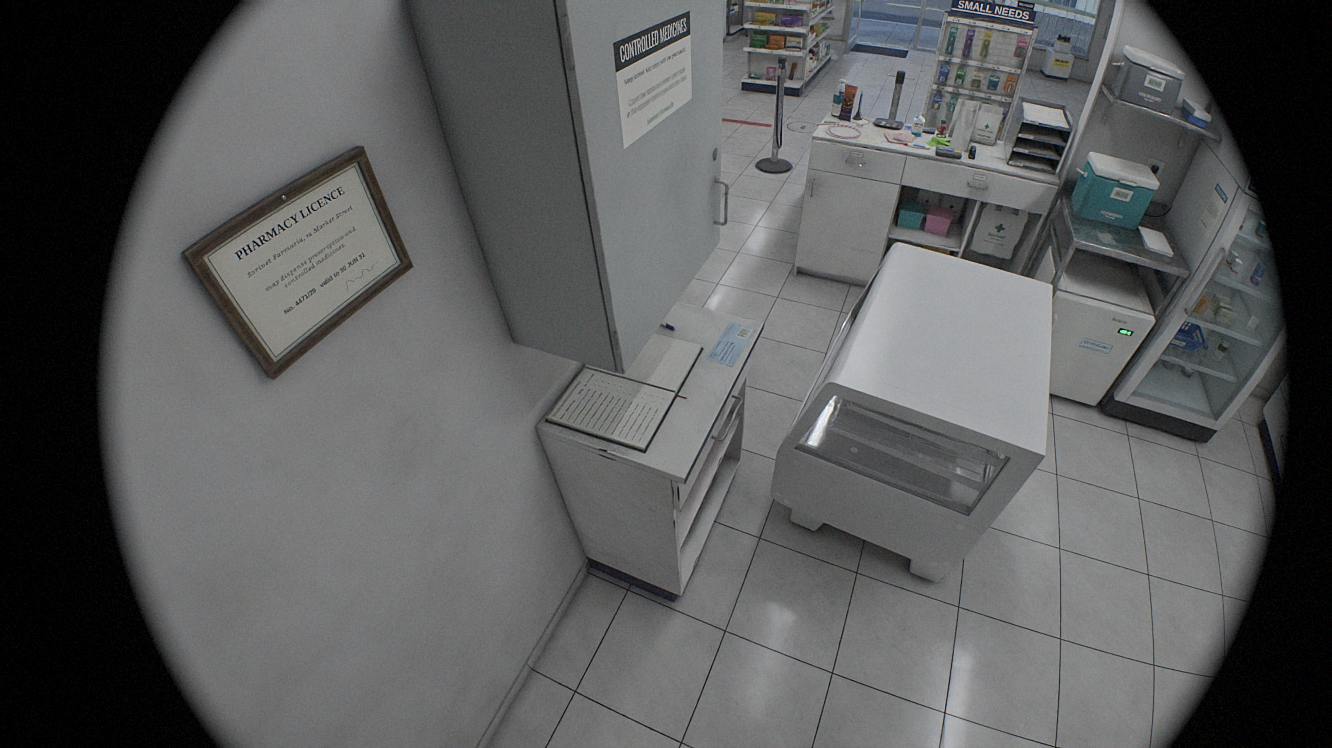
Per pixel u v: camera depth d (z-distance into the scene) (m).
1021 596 1.915
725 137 5.135
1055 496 2.219
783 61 3.950
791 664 1.789
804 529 2.156
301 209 0.664
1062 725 1.579
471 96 0.787
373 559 0.977
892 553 2.070
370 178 0.745
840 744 1.603
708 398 1.465
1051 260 2.449
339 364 0.804
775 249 3.656
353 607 0.952
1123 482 2.249
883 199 2.829
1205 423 2.268
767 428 2.534
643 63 0.850
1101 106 2.111
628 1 0.754
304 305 0.711
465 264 1.011
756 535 2.142
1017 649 1.777
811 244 3.201
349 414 0.847
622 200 0.922
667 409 1.435
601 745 1.618
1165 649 1.707
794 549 2.095
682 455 1.329
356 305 0.788
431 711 1.278
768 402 2.652
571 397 1.458
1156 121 2.031
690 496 1.798
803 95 6.084
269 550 0.753
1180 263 1.981
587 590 1.994
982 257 3.258
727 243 3.725
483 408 1.187
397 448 0.971
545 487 1.558
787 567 2.043
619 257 0.971
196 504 0.624
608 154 0.837
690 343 1.601
